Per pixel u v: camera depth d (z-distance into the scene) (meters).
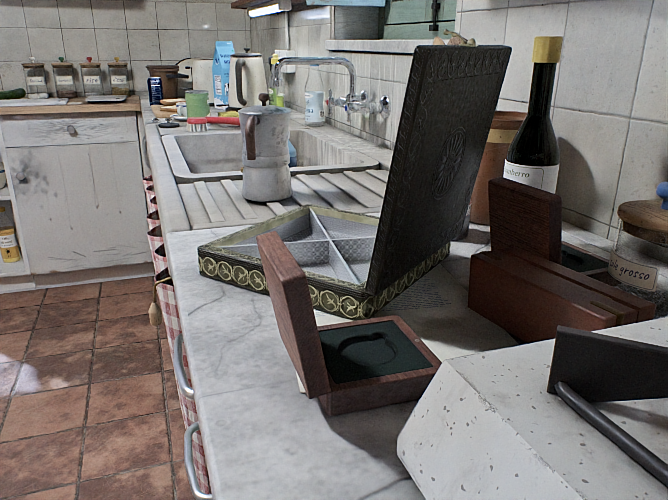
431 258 0.672
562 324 0.466
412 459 0.336
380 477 0.358
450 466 0.309
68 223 2.608
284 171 0.995
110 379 2.006
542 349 0.358
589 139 0.812
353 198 1.036
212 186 1.125
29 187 2.502
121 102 2.544
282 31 2.355
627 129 0.747
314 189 1.085
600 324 0.430
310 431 0.400
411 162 0.487
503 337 0.528
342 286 0.552
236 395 0.440
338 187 1.110
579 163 0.836
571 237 0.804
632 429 0.284
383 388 0.419
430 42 1.184
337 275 0.649
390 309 0.582
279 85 1.414
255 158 0.930
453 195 0.625
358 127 1.660
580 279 0.498
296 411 0.422
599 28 0.773
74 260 2.674
